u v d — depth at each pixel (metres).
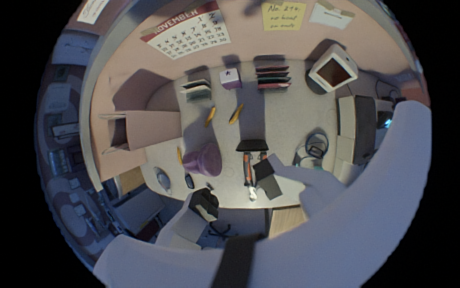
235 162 0.340
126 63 0.150
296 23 0.117
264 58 0.277
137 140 0.190
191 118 0.350
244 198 0.351
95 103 0.152
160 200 1.467
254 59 0.284
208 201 0.062
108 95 0.189
